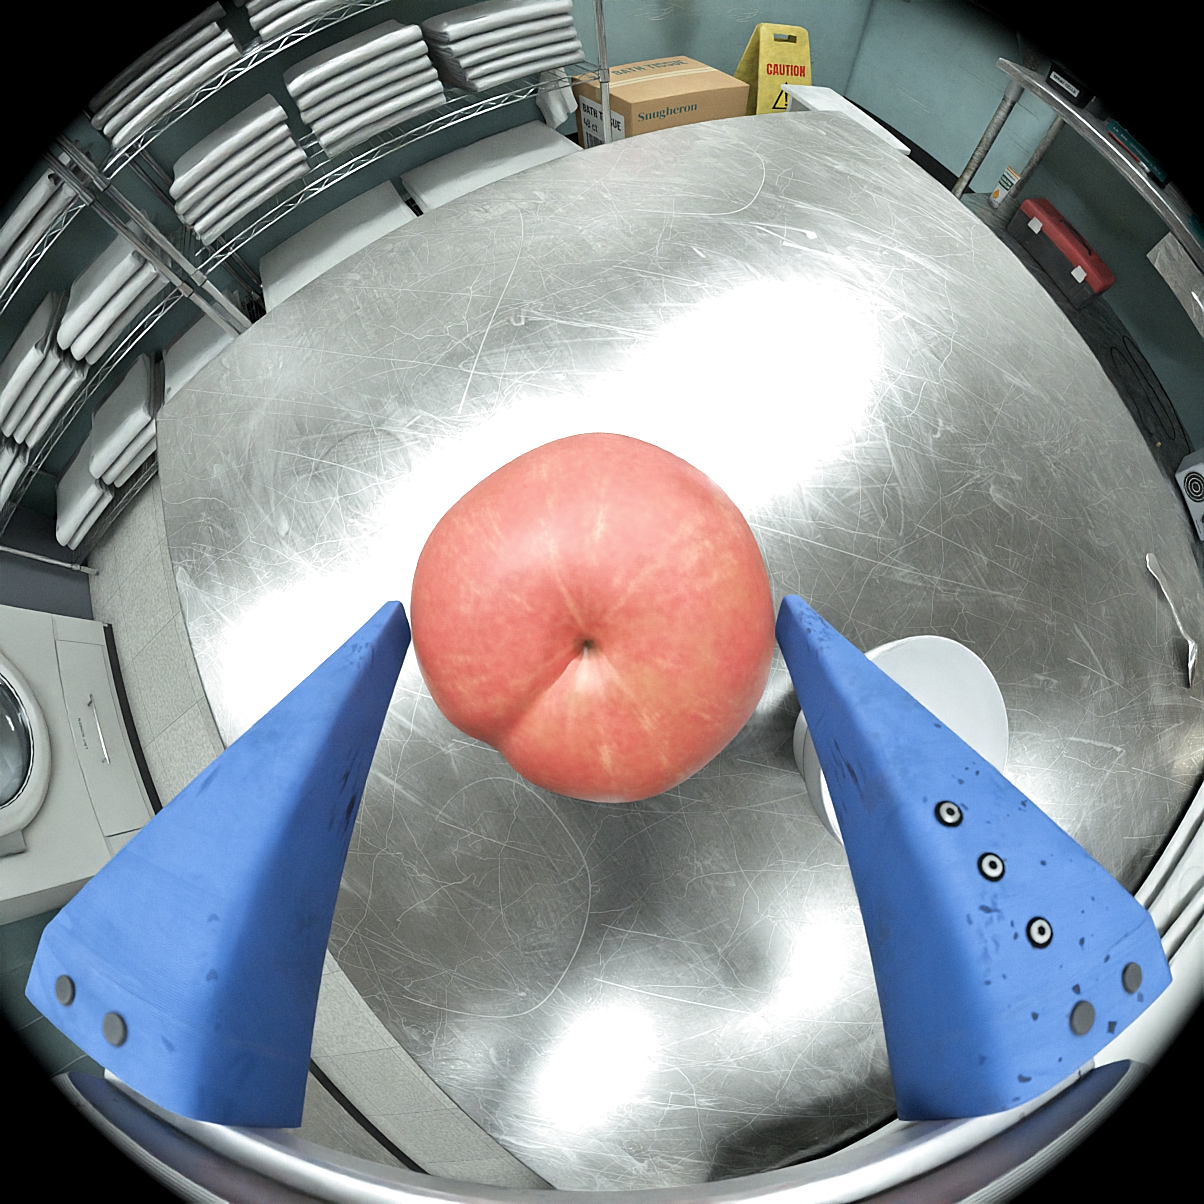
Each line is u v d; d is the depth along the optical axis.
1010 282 0.252
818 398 0.246
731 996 0.207
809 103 0.768
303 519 0.257
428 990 0.217
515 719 0.090
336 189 1.063
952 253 0.258
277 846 0.051
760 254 0.263
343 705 0.075
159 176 0.584
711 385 0.251
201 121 0.534
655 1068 0.202
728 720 0.091
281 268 1.072
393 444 0.259
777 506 0.240
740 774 0.224
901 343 0.248
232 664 0.249
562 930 0.219
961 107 0.847
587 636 0.087
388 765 0.236
